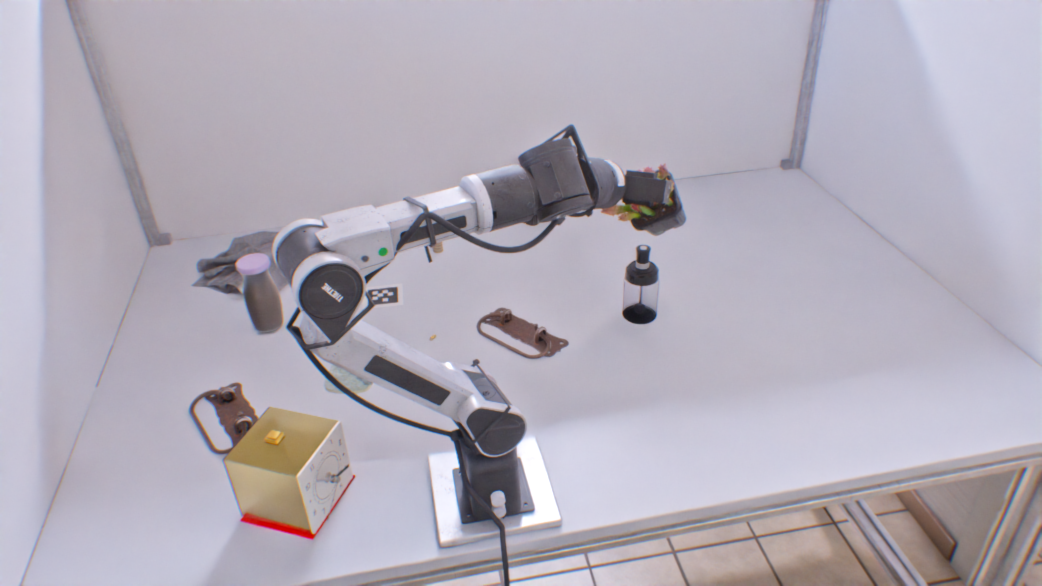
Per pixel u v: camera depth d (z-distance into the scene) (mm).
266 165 1521
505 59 1507
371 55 1451
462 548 917
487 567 949
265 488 911
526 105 1566
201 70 1403
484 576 1800
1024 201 1151
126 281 1380
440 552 913
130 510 979
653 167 1702
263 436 936
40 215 1078
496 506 915
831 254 1445
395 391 804
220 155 1492
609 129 1632
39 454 979
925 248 1380
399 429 1088
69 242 1161
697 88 1623
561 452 1042
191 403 1135
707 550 1842
